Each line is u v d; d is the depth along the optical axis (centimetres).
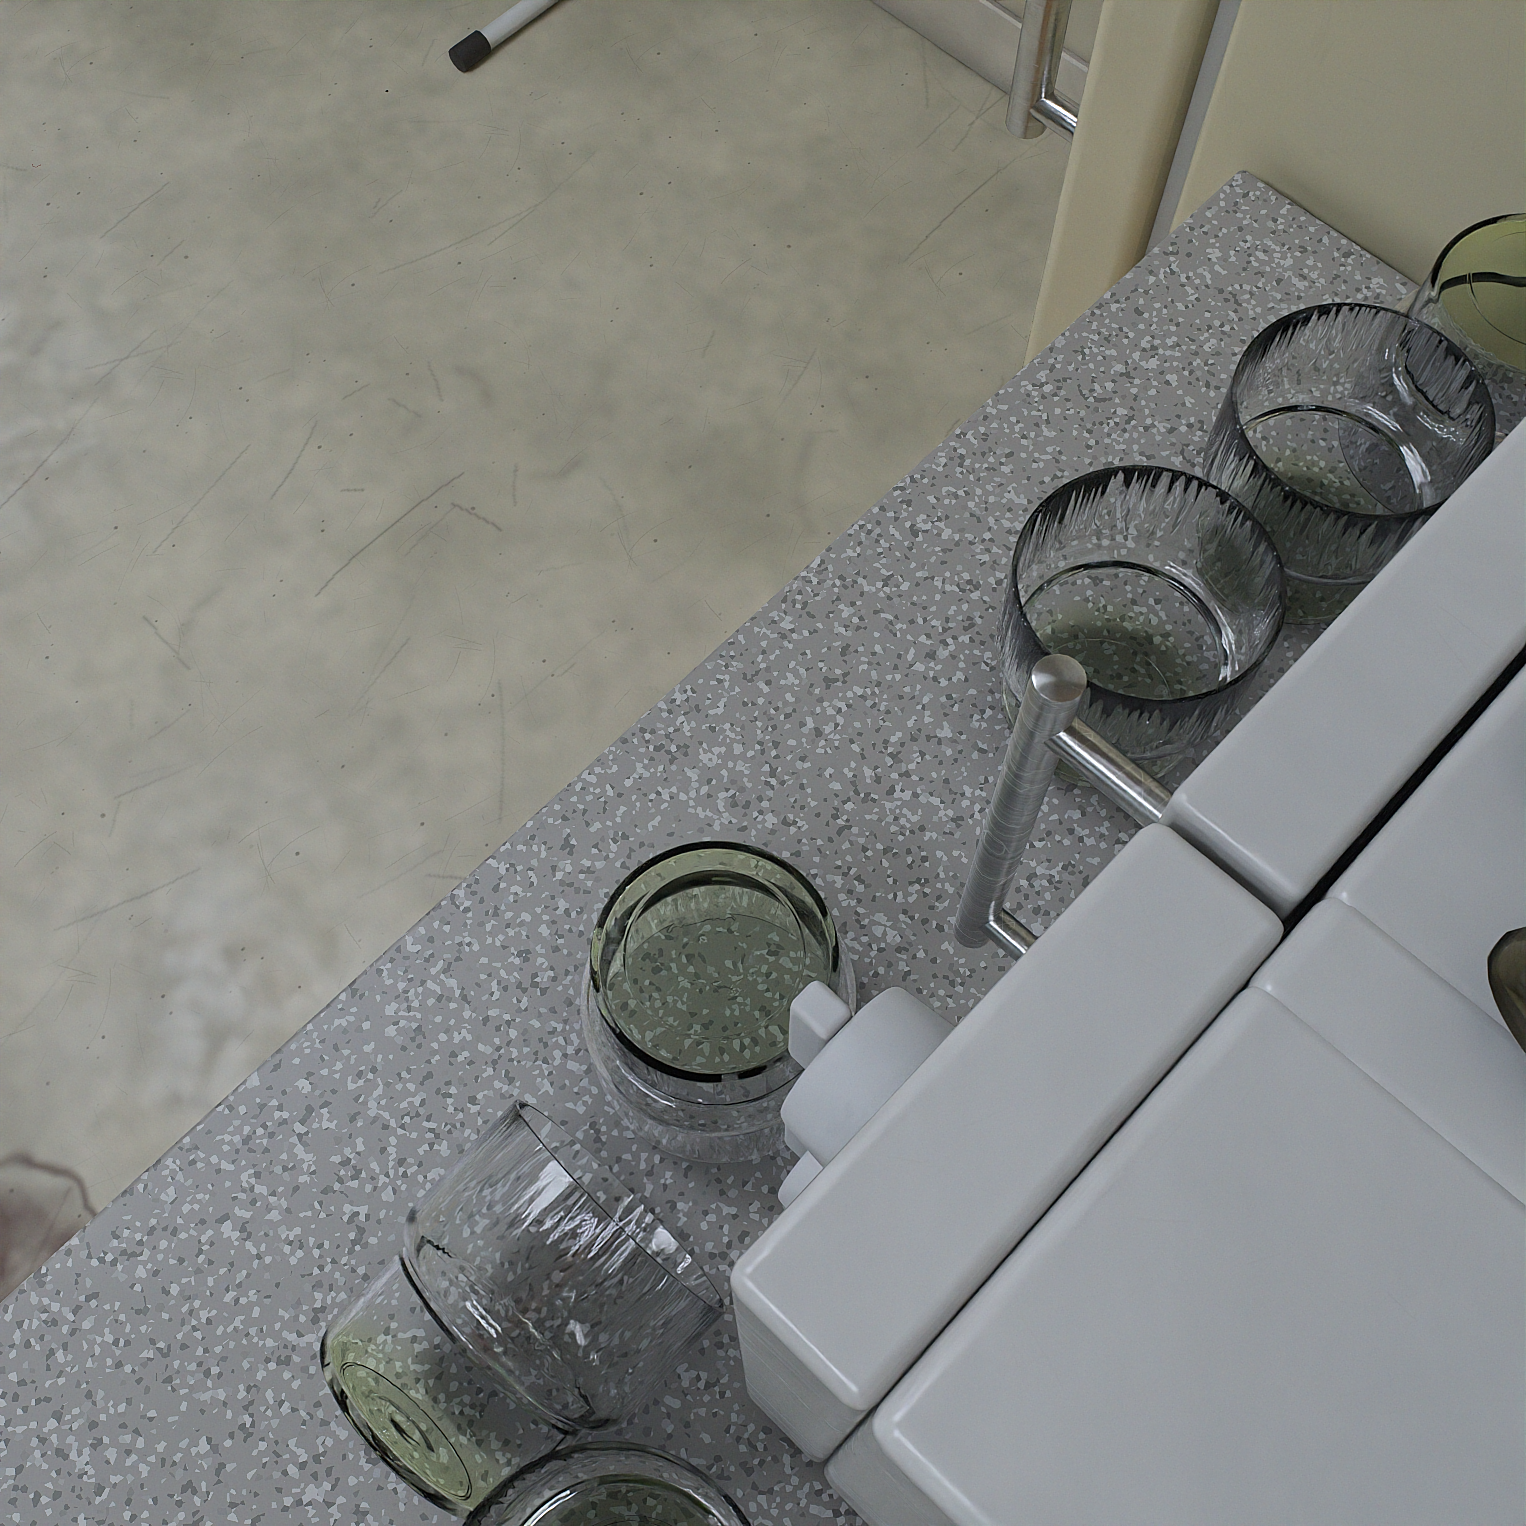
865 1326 26.7
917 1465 25.8
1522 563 32.3
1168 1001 28.8
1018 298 181.6
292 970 151.4
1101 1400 26.0
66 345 179.4
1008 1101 28.1
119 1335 52.2
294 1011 149.9
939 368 177.9
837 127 191.5
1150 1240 27.0
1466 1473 25.6
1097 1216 27.2
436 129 191.5
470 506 171.1
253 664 163.9
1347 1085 28.0
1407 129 65.8
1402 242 69.8
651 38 197.1
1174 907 29.5
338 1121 54.8
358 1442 50.9
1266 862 29.8
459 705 162.0
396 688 162.8
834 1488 48.1
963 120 191.8
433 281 182.7
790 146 190.3
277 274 183.2
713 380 177.4
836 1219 27.3
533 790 158.4
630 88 193.9
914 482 64.7
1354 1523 25.3
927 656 61.7
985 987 56.6
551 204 187.0
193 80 194.6
